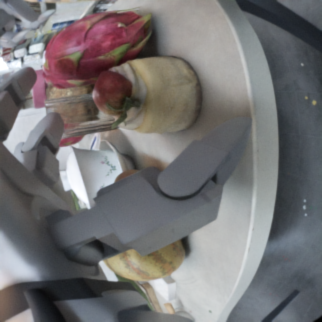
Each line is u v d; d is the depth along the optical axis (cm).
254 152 13.4
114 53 16.0
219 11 10.6
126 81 14.7
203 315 25.5
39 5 113.4
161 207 6.8
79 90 36.6
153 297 49.0
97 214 6.9
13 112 10.5
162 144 23.6
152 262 20.0
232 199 16.1
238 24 11.0
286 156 95.6
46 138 15.8
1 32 19.8
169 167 7.8
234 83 13.0
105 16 14.3
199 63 15.1
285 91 85.2
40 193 8.9
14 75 11.6
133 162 32.5
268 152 13.8
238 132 8.6
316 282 71.4
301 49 62.3
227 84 13.5
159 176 7.6
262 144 13.4
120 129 34.3
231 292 17.9
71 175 28.3
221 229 18.1
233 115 14.0
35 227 5.7
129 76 15.2
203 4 11.3
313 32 24.5
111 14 14.7
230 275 17.8
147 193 7.2
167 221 6.4
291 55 71.1
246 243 15.5
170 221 6.4
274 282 103.1
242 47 11.4
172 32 16.4
